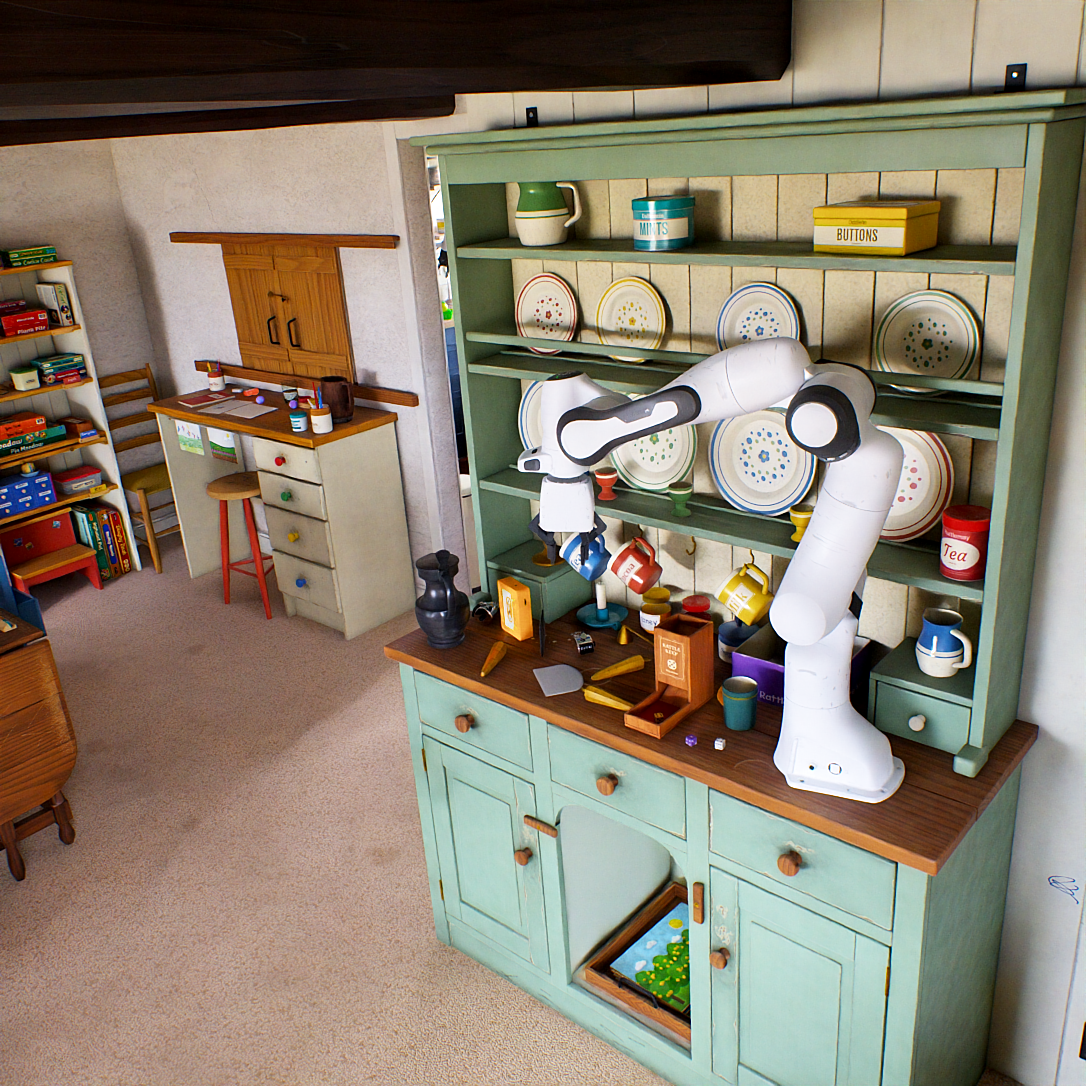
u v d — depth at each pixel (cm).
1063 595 183.2
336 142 407.8
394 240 398.4
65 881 308.9
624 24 149.1
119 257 531.3
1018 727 193.6
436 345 419.3
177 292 520.1
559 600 248.6
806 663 176.6
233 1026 253.6
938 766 184.2
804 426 154.7
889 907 172.8
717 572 230.5
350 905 290.5
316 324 449.4
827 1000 189.7
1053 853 200.8
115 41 96.2
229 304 493.4
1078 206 161.9
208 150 464.4
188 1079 240.1
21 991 269.2
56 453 490.9
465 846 252.6
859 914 177.6
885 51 173.0
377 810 330.5
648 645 233.8
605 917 252.7
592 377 214.5
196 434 478.2
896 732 193.2
